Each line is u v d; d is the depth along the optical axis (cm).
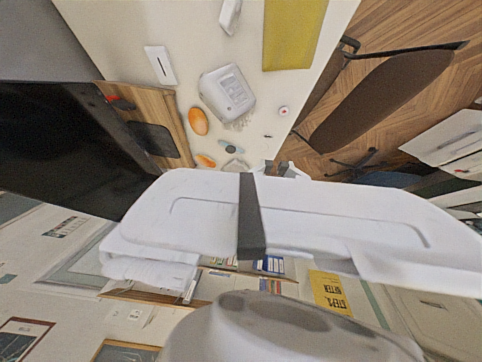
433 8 55.3
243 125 53.3
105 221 198.4
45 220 189.5
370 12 58.1
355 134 44.0
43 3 30.8
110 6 30.2
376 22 60.2
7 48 28.1
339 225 6.5
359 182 108.0
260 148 63.2
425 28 59.9
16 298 127.5
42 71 33.2
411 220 6.6
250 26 30.0
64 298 131.5
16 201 207.3
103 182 37.1
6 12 27.0
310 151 133.9
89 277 152.0
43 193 26.7
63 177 28.8
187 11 29.3
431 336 120.2
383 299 152.0
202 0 27.8
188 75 40.3
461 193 73.5
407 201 7.7
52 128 25.0
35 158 24.2
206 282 156.4
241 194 6.9
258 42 32.1
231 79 36.1
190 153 68.8
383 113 37.2
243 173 9.5
